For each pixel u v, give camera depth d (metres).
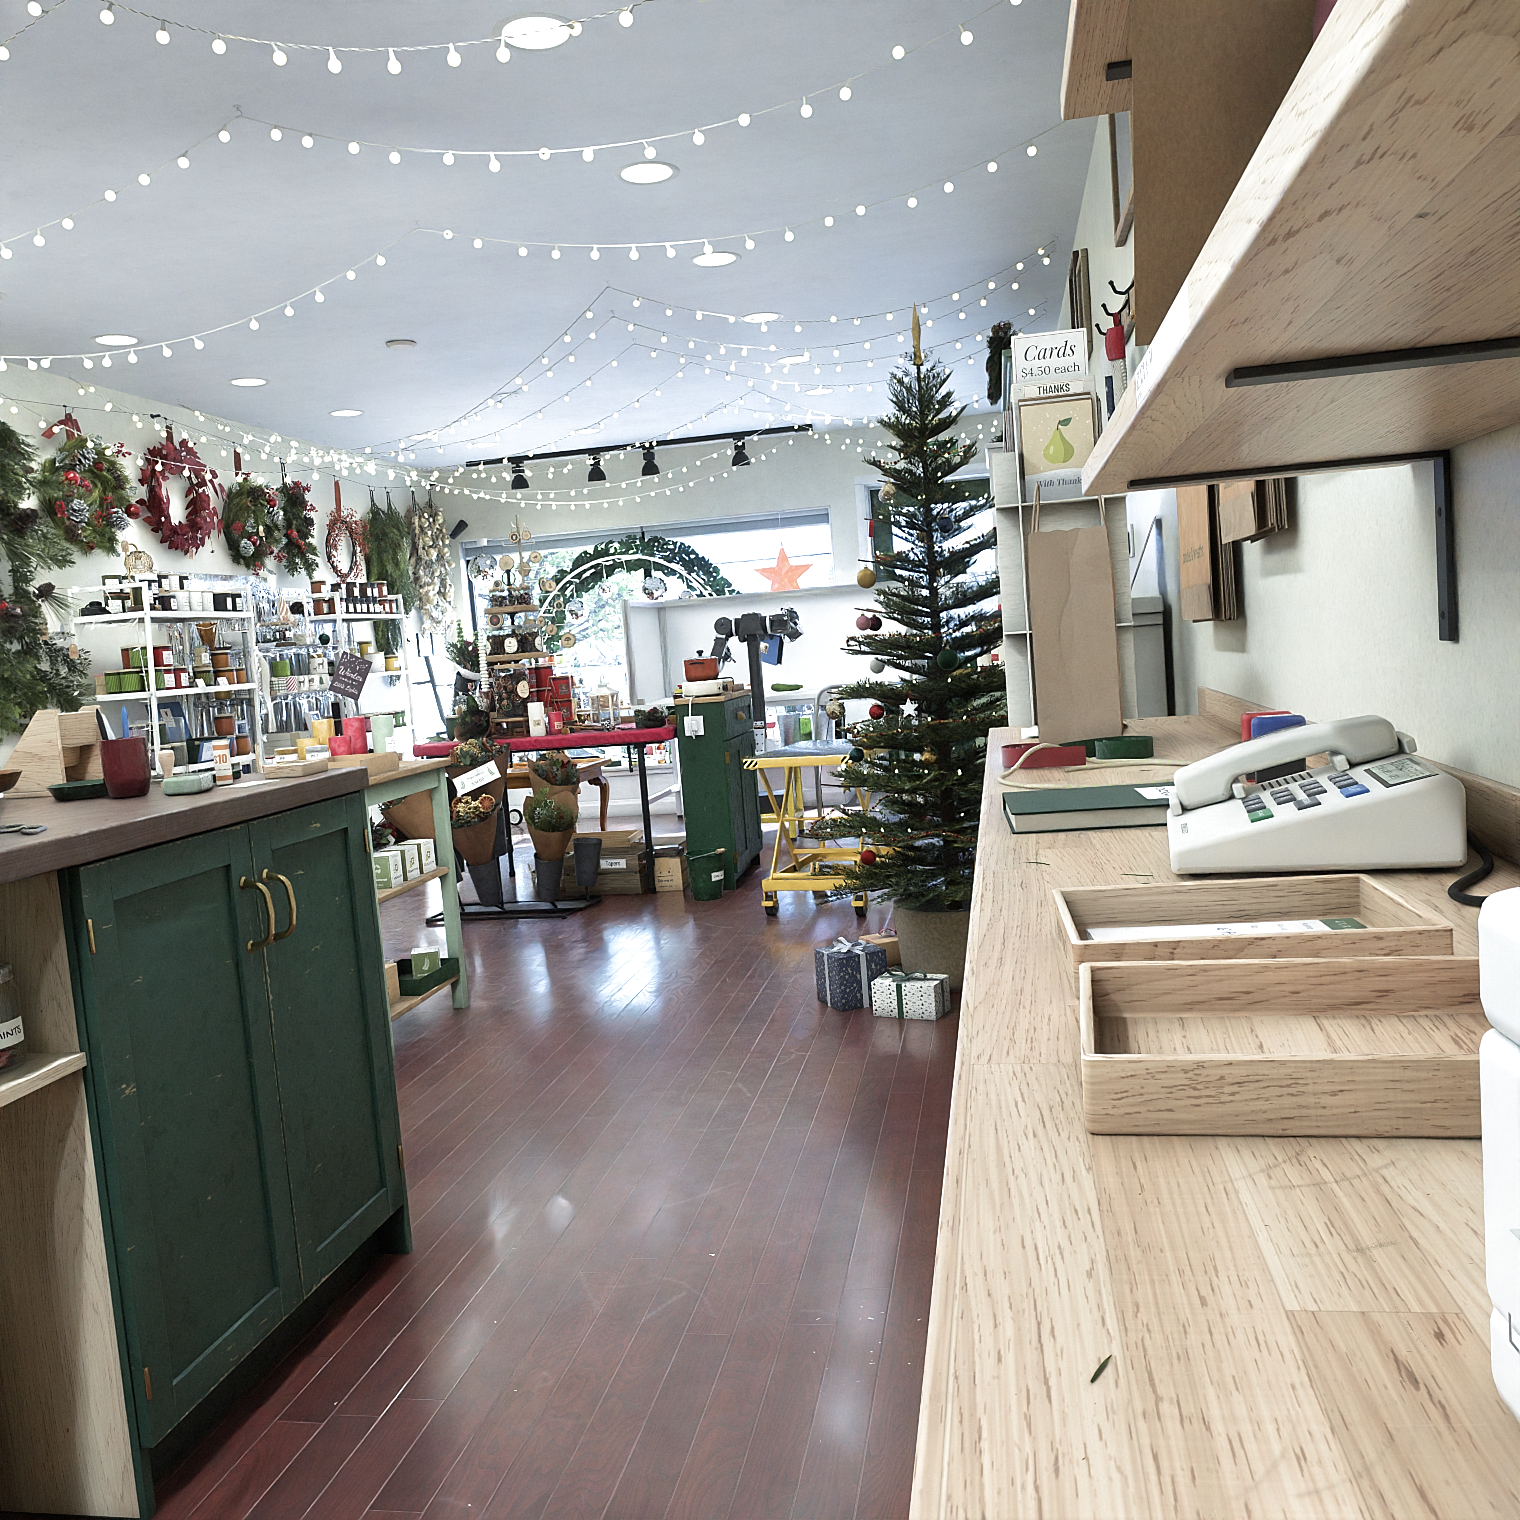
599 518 9.162
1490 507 0.943
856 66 3.170
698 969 4.476
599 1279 2.320
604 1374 2.014
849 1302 2.172
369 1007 2.385
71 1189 1.715
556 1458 1.813
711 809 5.835
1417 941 0.638
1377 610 1.241
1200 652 2.365
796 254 4.691
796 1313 2.150
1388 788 0.900
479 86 3.116
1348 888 0.770
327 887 2.281
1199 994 0.609
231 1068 1.974
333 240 4.141
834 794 8.504
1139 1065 0.485
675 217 4.181
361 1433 1.909
